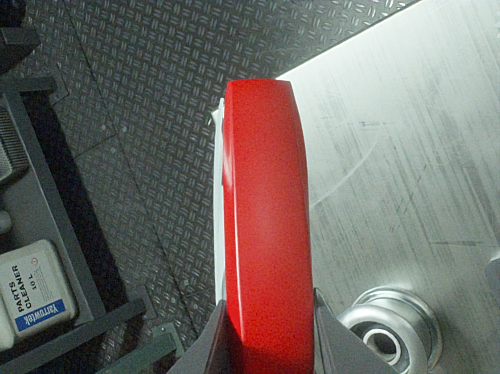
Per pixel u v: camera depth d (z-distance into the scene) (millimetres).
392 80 423
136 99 1722
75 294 1729
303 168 259
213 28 1551
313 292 257
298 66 457
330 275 475
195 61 1597
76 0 1770
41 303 1638
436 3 399
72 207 1934
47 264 1688
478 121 399
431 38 404
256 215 247
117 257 1871
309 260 246
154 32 1648
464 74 398
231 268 248
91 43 1770
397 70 420
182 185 1692
